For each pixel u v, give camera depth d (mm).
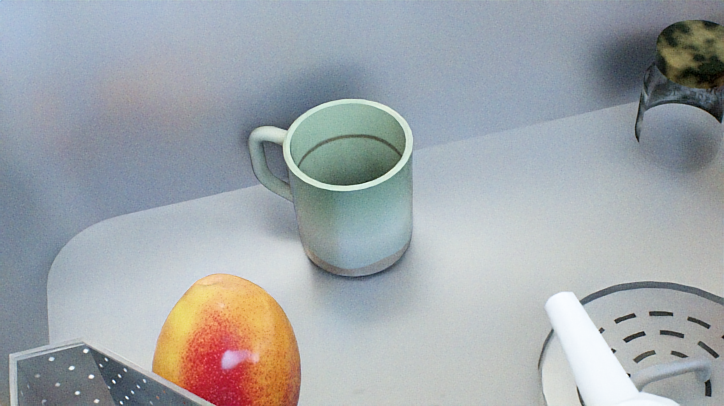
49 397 577
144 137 730
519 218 750
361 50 724
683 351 671
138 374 547
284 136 699
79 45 666
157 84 701
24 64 661
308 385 665
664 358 668
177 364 566
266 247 745
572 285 707
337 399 656
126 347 692
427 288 712
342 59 726
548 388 659
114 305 717
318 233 692
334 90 743
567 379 662
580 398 651
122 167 743
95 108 702
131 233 760
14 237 693
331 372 670
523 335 682
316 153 724
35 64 665
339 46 717
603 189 764
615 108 814
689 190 759
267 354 567
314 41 709
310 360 677
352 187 649
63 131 707
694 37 724
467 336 683
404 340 684
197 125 734
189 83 707
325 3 690
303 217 692
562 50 770
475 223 749
